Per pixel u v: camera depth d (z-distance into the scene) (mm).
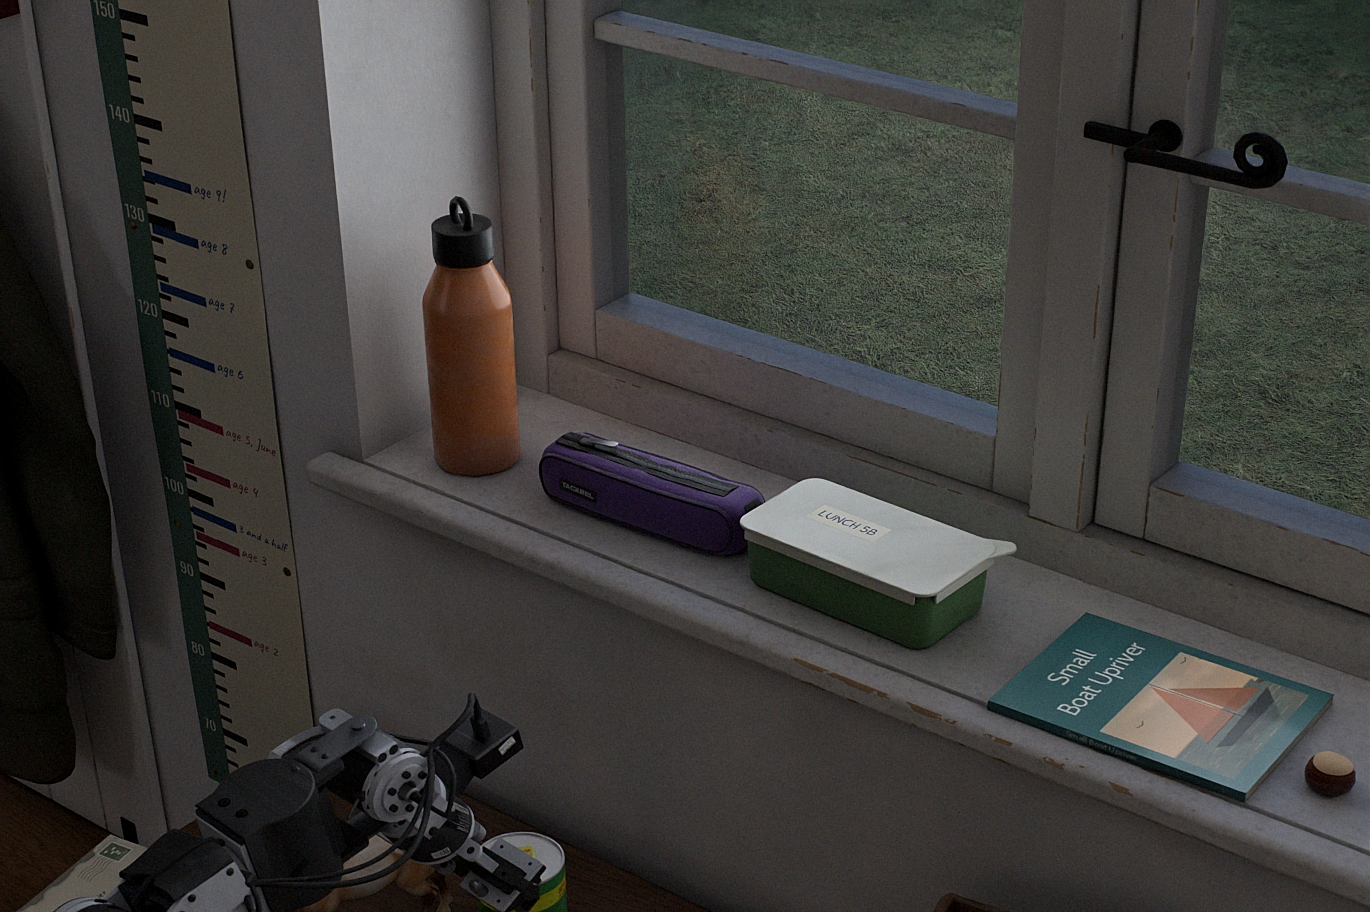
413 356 2037
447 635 2064
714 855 1969
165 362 2145
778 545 1791
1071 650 1742
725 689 1869
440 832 1643
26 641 2331
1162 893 1675
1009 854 1753
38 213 2145
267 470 2120
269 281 2001
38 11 2037
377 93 1896
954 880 1802
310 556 2140
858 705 1783
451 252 1900
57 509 2228
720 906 1994
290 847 1539
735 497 1861
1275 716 1665
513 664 2024
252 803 1535
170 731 2433
